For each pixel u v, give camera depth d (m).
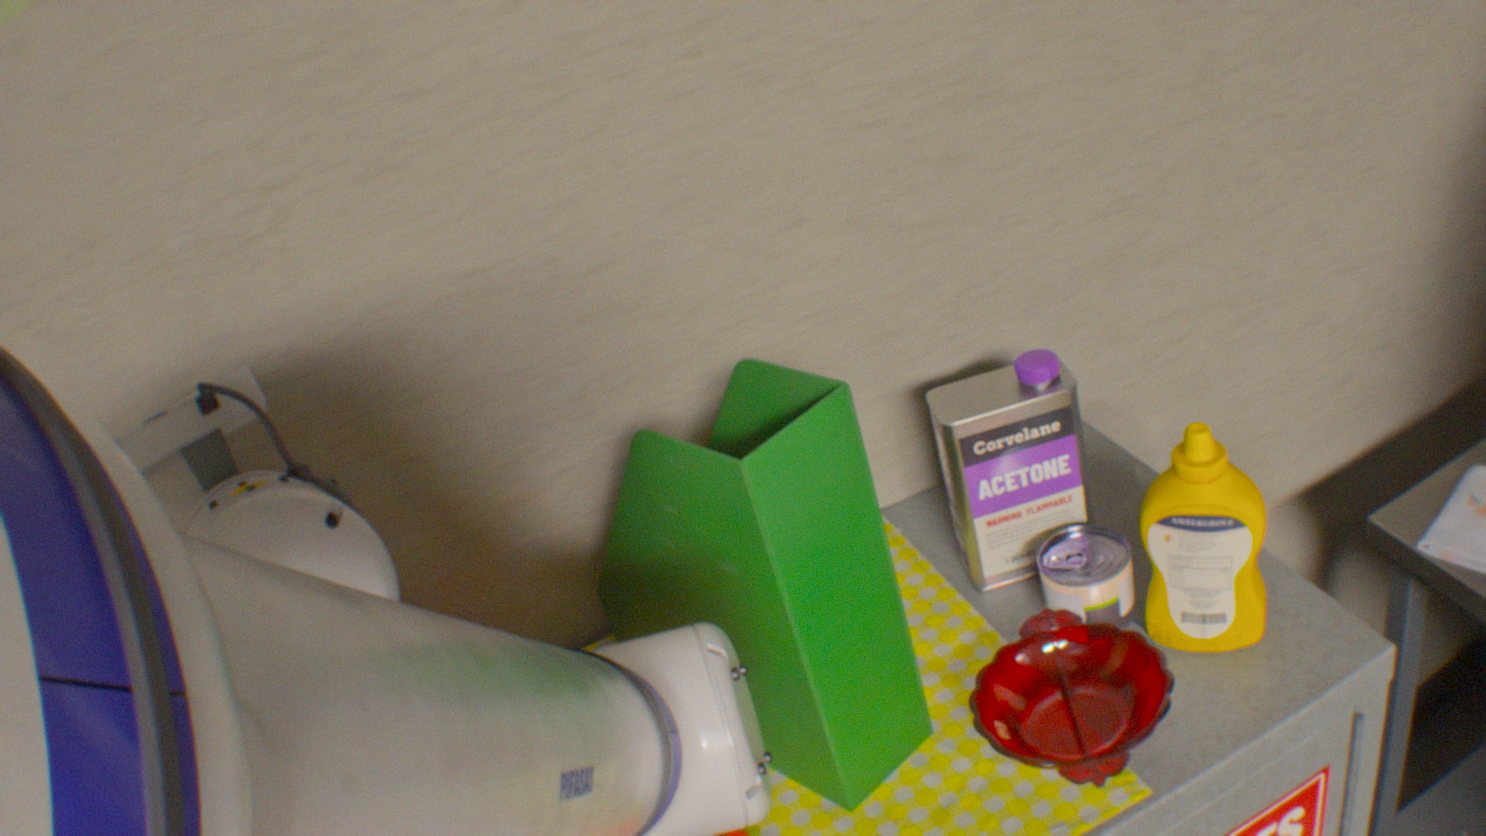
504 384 0.990
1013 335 1.157
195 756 0.110
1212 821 0.825
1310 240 1.261
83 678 0.094
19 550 0.091
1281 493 1.400
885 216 1.058
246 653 0.156
